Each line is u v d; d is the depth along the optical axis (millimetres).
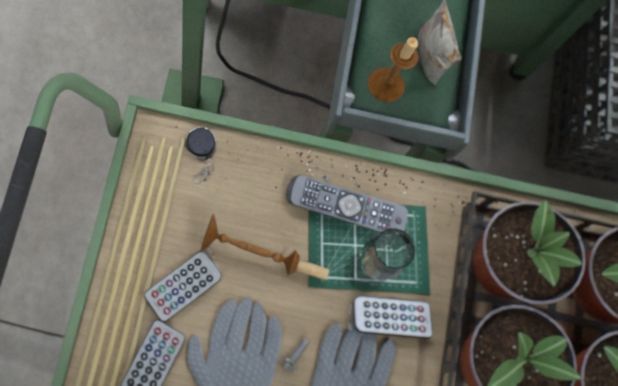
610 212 1442
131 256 1410
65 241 2209
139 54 2404
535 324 1275
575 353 1360
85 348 1355
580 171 2249
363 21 1583
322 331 1373
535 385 1242
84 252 2199
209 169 1466
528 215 1334
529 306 1385
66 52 2406
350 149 1474
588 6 1962
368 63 1547
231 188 1459
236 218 1440
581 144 2095
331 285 1397
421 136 1478
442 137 1460
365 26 1576
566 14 2039
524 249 1314
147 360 1343
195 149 1471
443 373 1337
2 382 2081
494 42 2265
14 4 2460
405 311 1372
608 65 2029
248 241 1426
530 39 2207
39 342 2116
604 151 2079
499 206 1450
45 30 2430
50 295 2159
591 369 1253
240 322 1366
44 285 2168
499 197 1385
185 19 1816
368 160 1479
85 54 2404
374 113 1513
